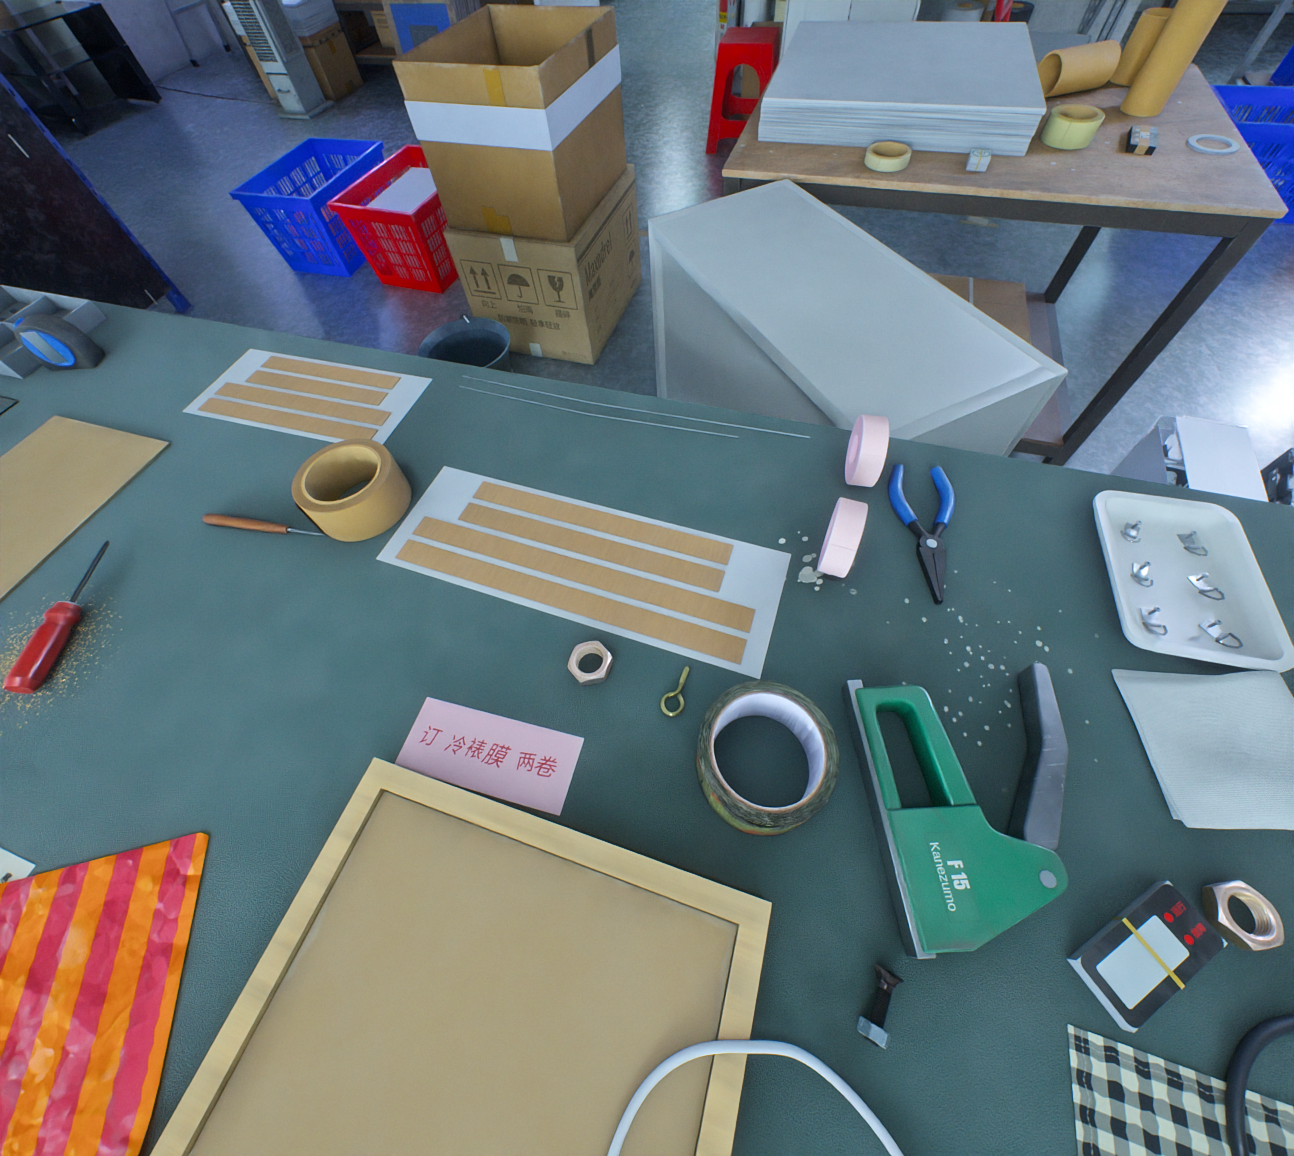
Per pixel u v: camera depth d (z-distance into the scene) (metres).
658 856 0.380
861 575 0.495
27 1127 0.321
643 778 0.410
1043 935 0.343
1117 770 0.393
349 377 0.700
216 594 0.526
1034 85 1.150
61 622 0.498
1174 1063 0.308
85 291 2.090
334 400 0.677
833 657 0.454
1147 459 1.340
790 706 0.390
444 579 0.519
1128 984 0.320
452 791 0.393
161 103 4.100
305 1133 0.302
